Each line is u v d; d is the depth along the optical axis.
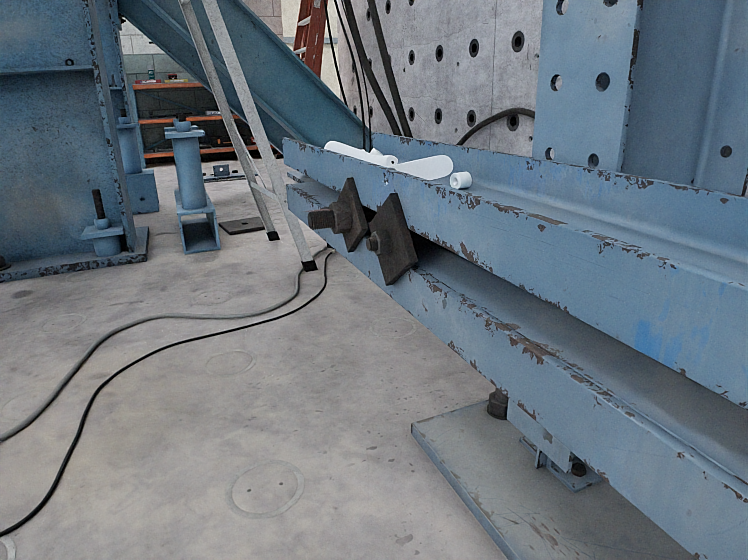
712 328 0.260
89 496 0.864
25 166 1.975
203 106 5.522
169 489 0.883
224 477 0.913
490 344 0.473
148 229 2.576
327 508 0.841
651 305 0.296
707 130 0.754
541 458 0.866
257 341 1.428
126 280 1.929
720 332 0.256
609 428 0.344
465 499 0.836
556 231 0.364
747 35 0.673
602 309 0.334
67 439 1.015
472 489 0.837
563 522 0.762
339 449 0.985
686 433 0.306
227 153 5.805
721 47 0.708
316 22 4.619
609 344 0.420
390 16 4.521
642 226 0.559
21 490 0.873
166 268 2.056
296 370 1.274
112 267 2.084
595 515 0.772
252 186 2.233
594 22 0.585
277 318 1.565
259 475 0.917
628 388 0.357
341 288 1.804
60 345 1.418
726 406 0.331
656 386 0.358
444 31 3.735
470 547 0.759
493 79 3.290
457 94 3.724
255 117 1.716
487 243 0.451
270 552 0.756
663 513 0.308
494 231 0.437
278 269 2.014
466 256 0.488
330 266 2.035
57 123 1.972
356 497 0.864
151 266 2.085
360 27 5.206
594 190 0.621
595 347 0.416
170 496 0.867
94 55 1.837
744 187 0.721
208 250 2.264
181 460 0.957
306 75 2.325
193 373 1.266
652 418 0.323
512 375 0.447
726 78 0.714
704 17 0.677
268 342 1.421
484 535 0.779
